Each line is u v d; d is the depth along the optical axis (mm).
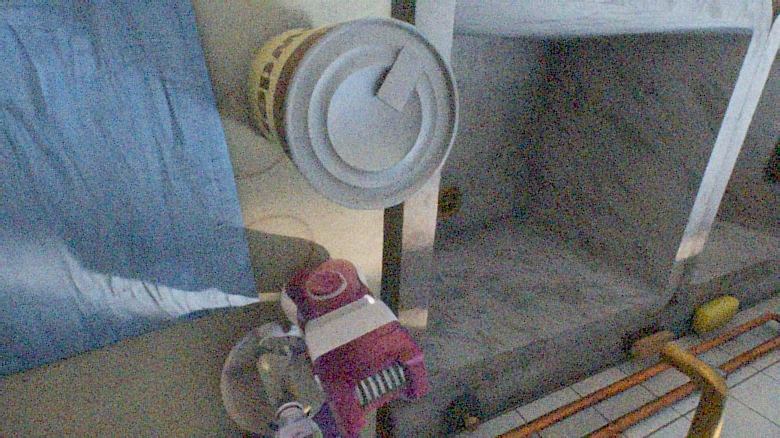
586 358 615
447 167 766
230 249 274
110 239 241
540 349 549
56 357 253
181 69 228
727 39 532
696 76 568
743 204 968
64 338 247
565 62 748
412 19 312
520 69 760
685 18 465
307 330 255
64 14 199
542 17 477
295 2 248
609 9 414
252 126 263
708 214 622
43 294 236
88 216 233
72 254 238
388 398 222
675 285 659
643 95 635
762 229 935
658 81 613
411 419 480
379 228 336
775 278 853
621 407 577
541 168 832
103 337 259
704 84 561
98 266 245
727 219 981
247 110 258
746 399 600
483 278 671
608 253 727
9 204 217
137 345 281
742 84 536
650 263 663
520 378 553
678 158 604
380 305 251
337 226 317
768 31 519
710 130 563
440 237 799
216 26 235
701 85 565
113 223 238
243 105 256
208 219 263
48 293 237
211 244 269
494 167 818
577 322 579
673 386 619
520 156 839
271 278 308
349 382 202
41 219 225
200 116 240
